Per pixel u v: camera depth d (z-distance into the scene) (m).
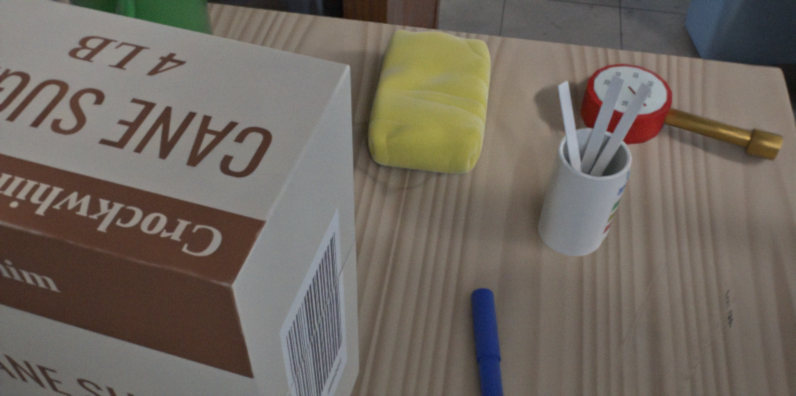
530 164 0.469
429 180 0.460
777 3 1.777
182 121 0.217
